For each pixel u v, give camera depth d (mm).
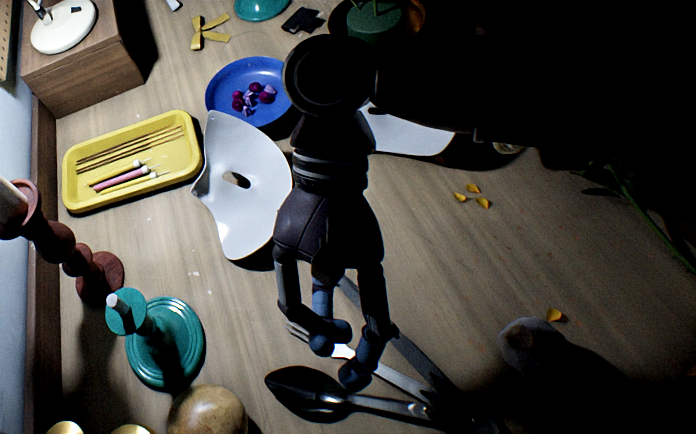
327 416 475
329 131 383
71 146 874
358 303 517
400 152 589
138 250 682
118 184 769
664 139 280
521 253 488
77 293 675
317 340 403
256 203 623
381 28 660
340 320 426
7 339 568
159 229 688
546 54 291
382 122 626
